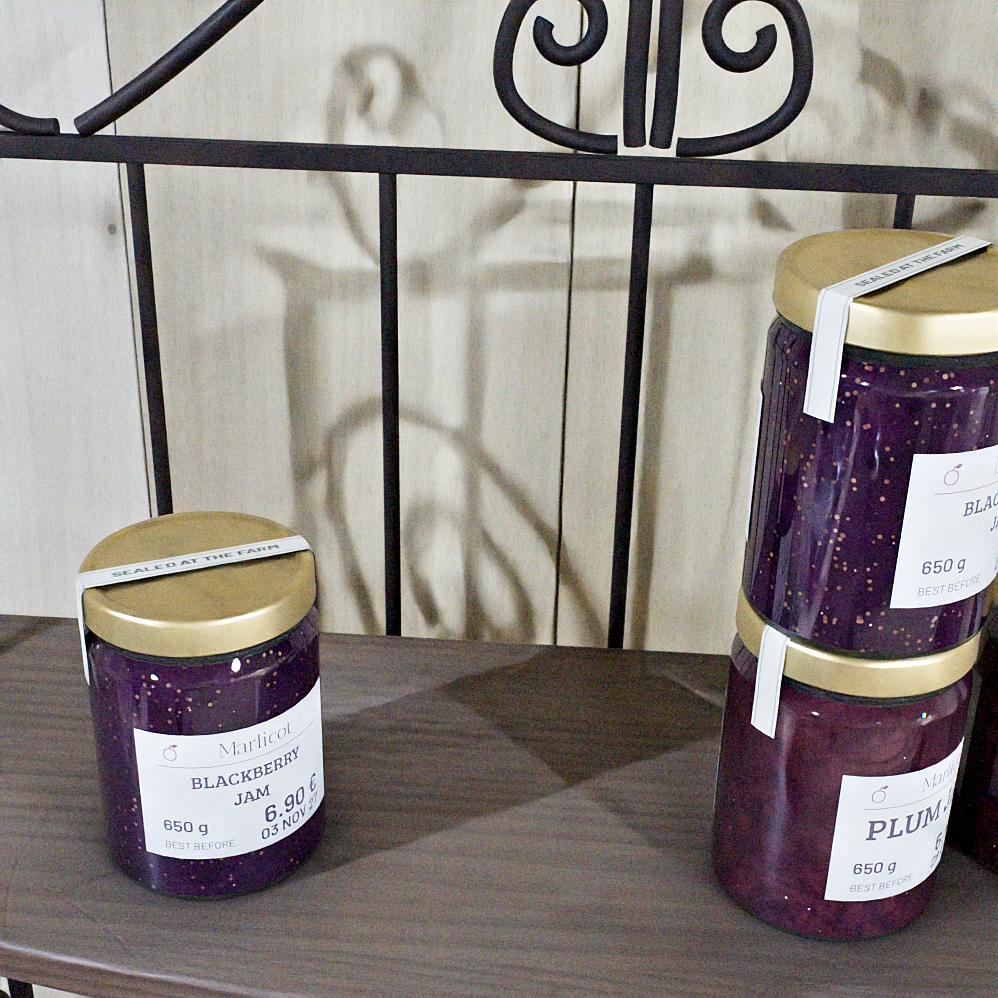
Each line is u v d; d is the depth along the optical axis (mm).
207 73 785
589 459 821
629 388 686
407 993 542
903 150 708
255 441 874
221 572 557
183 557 564
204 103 793
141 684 539
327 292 820
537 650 739
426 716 689
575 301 784
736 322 766
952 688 535
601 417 809
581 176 644
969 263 502
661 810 634
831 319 471
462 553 869
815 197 728
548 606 868
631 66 622
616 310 780
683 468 809
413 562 880
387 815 628
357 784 645
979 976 555
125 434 897
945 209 715
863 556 497
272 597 541
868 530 493
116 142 651
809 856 553
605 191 755
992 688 581
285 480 880
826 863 552
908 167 638
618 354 791
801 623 518
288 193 802
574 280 780
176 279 842
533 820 627
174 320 854
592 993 544
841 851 548
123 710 548
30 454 922
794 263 497
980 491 490
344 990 543
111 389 886
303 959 556
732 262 753
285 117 784
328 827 620
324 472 870
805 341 488
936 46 685
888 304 463
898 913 568
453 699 701
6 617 755
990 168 701
